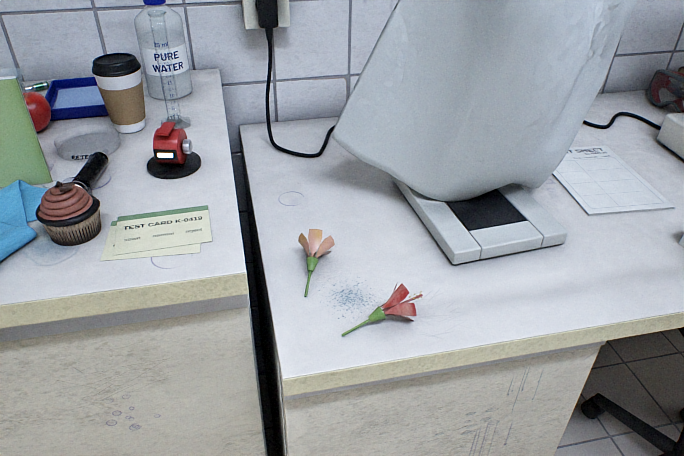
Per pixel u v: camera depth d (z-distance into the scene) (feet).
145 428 2.446
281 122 3.738
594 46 2.245
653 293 2.424
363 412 2.445
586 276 2.510
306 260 2.481
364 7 3.434
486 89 2.184
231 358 2.302
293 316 2.294
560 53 2.036
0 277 1.884
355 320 2.279
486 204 2.805
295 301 2.365
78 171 2.444
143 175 2.422
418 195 2.866
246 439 2.652
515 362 2.469
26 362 2.077
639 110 3.940
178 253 1.993
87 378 2.193
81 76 3.315
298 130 3.646
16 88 2.114
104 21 3.168
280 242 2.690
